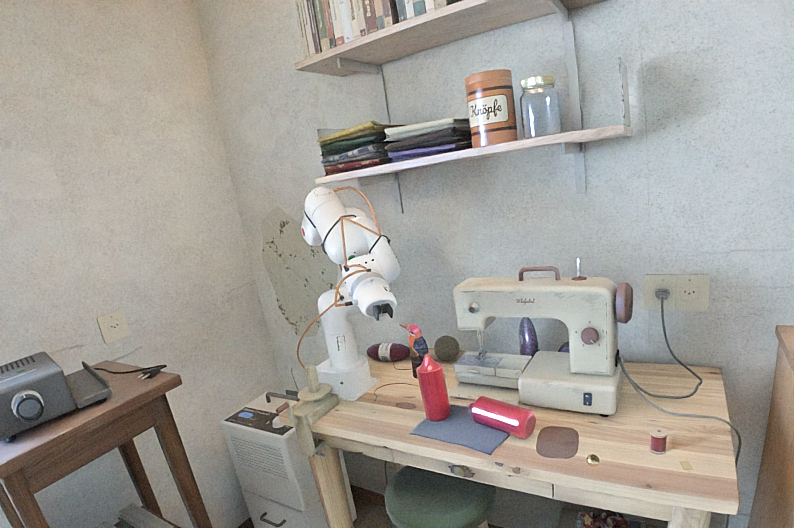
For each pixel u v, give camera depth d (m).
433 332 1.455
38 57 1.111
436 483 1.230
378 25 1.018
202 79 1.580
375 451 1.092
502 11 0.921
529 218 1.174
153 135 1.438
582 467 0.779
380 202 1.398
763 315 0.952
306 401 1.146
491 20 0.976
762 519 0.935
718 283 0.985
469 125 1.070
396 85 1.242
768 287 0.929
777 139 0.831
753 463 1.058
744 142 0.867
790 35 0.744
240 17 1.440
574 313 0.910
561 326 1.224
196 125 1.574
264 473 1.546
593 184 1.064
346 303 0.873
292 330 1.817
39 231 1.164
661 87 0.918
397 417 1.055
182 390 1.571
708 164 0.919
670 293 1.042
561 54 1.001
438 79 1.175
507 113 0.943
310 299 1.701
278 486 1.522
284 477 1.490
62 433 0.848
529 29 1.017
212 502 1.681
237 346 1.769
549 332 1.248
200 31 1.554
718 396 0.903
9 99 1.062
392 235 1.415
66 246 1.229
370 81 1.279
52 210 1.190
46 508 1.183
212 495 1.682
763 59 0.793
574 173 1.078
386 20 1.002
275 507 1.580
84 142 1.251
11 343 1.113
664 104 0.926
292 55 1.386
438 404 0.977
